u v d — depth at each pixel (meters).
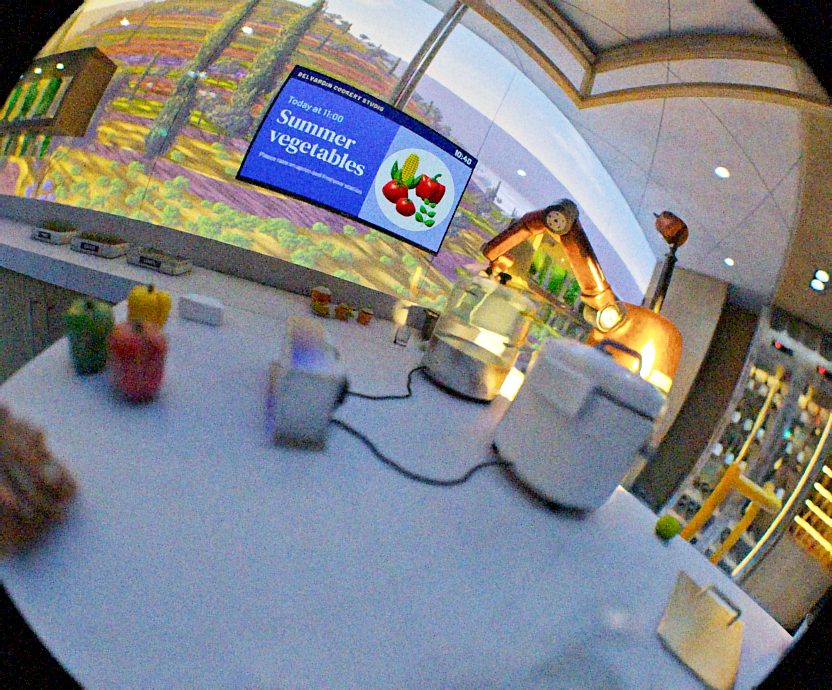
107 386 0.197
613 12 0.344
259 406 0.338
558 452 0.348
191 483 0.180
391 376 0.650
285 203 0.915
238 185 0.803
